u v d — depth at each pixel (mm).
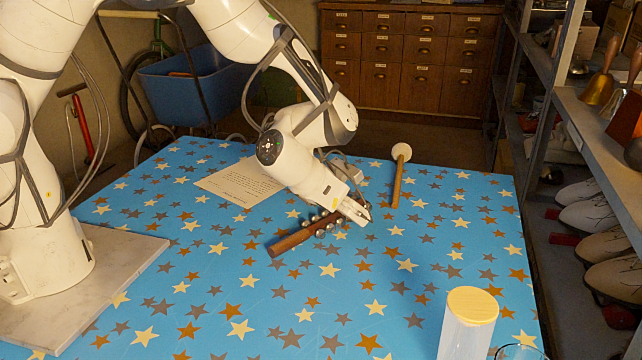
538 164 1427
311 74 760
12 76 692
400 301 797
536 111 2015
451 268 877
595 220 1177
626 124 913
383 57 3280
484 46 3049
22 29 618
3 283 810
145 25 3258
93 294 797
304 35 3997
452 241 956
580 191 1291
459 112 3313
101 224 1023
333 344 712
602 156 874
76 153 2790
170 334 733
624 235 1049
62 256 796
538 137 1379
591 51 1555
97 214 1061
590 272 1008
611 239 1058
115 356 694
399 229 998
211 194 1143
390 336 726
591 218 1184
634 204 714
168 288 831
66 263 804
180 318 764
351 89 3467
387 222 1023
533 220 1387
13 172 682
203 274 865
